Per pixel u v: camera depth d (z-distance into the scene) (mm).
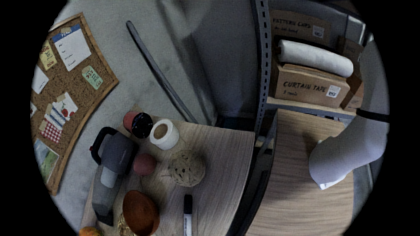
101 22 110
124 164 207
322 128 236
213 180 181
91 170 148
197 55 792
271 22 338
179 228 108
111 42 194
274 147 295
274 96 450
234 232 371
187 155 173
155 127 275
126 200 122
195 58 773
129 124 254
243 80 876
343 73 148
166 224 114
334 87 212
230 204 137
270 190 198
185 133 283
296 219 94
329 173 98
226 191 159
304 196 133
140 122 279
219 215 124
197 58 800
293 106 395
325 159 125
